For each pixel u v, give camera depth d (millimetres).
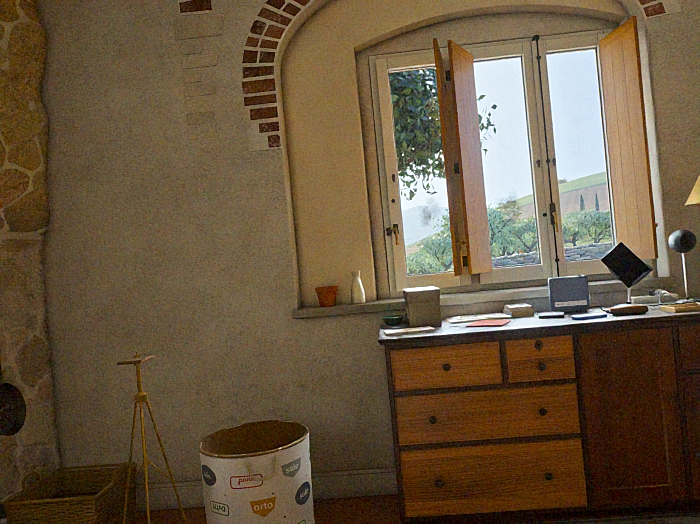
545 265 3105
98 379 3081
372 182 3203
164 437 3060
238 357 3033
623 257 2715
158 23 3050
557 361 2385
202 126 3038
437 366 2416
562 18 3133
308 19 3120
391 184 3155
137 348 3067
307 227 3127
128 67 3061
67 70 3082
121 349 3072
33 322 2974
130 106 3062
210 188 3037
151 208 3058
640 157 2790
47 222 3080
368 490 2980
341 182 3114
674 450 2357
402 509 2428
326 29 3114
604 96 3049
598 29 3127
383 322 2984
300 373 3013
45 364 3041
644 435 2371
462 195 2838
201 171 3040
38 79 3054
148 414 3065
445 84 3108
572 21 3130
